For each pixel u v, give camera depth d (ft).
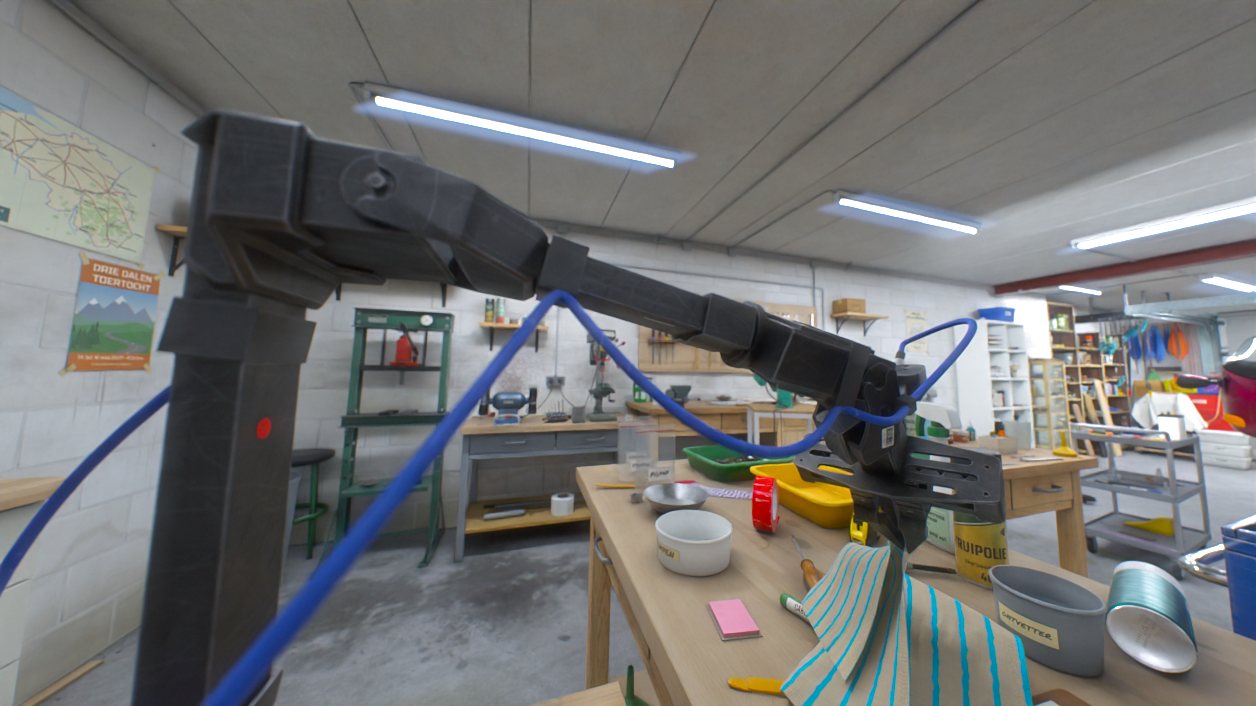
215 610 0.438
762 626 1.487
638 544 2.180
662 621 1.509
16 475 3.866
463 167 7.467
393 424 7.548
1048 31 4.287
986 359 14.028
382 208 0.448
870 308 13.780
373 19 4.300
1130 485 7.645
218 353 0.455
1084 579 1.858
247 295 0.474
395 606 5.764
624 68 4.954
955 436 5.727
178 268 5.554
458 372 9.022
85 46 4.257
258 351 0.485
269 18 4.298
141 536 5.200
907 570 1.928
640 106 5.665
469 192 0.484
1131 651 1.315
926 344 14.609
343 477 7.294
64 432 4.258
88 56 4.292
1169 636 1.266
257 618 0.511
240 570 0.476
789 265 12.685
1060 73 4.872
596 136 6.303
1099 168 7.058
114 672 4.418
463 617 5.537
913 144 6.462
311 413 8.004
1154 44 4.405
